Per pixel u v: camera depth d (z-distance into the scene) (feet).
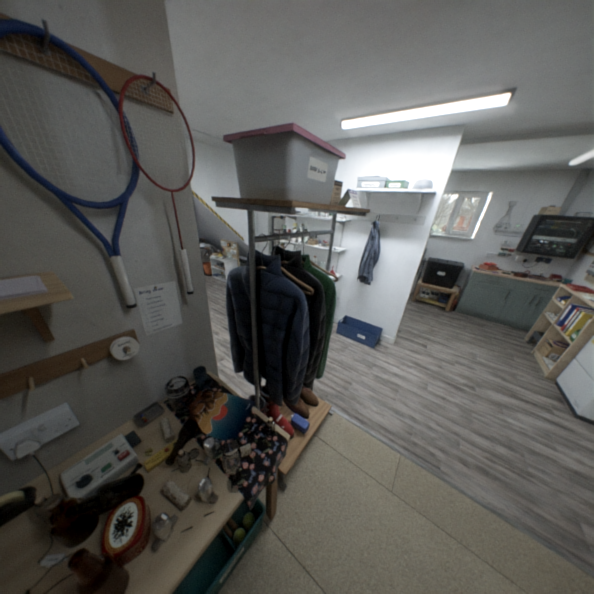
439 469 4.783
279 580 3.218
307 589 3.159
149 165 2.065
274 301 2.717
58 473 2.307
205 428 2.833
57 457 2.377
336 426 5.565
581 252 10.118
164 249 2.614
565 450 5.387
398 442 5.286
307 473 4.537
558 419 6.235
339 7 2.743
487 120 5.539
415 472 4.695
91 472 2.215
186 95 5.384
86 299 2.160
